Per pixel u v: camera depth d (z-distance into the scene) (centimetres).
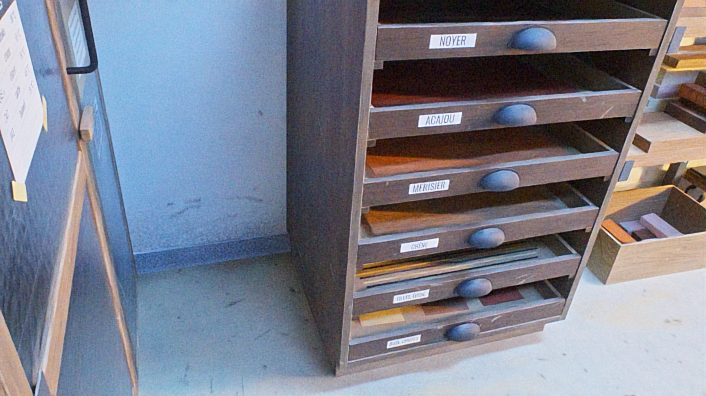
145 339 144.5
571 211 126.4
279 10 138.2
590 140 127.0
